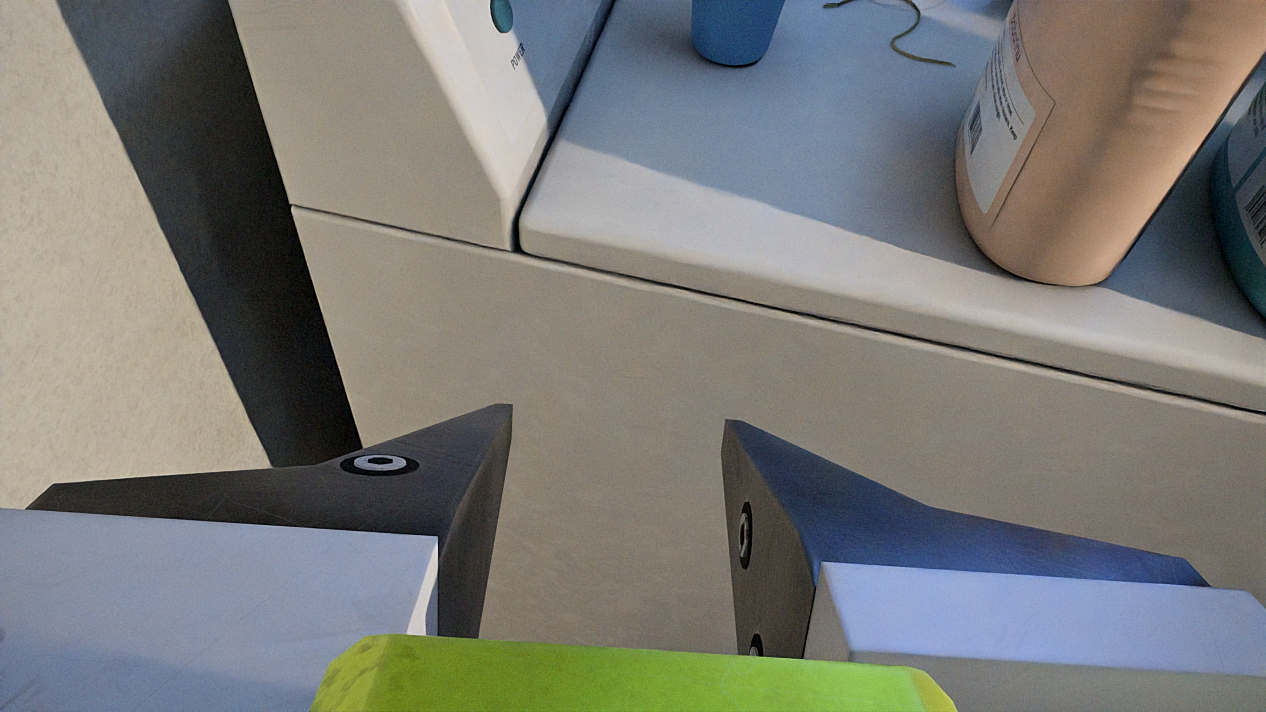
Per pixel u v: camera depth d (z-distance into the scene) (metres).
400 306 0.573
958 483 0.578
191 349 0.652
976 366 0.493
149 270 0.586
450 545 0.085
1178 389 0.472
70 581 0.069
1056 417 0.510
